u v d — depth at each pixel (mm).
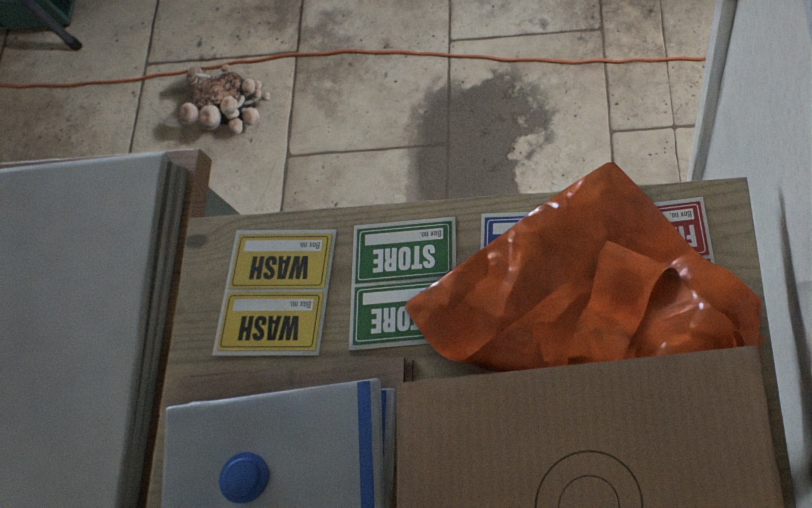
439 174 1809
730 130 1048
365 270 752
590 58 1910
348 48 1952
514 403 581
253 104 1885
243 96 1827
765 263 878
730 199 766
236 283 753
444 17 1975
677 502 549
